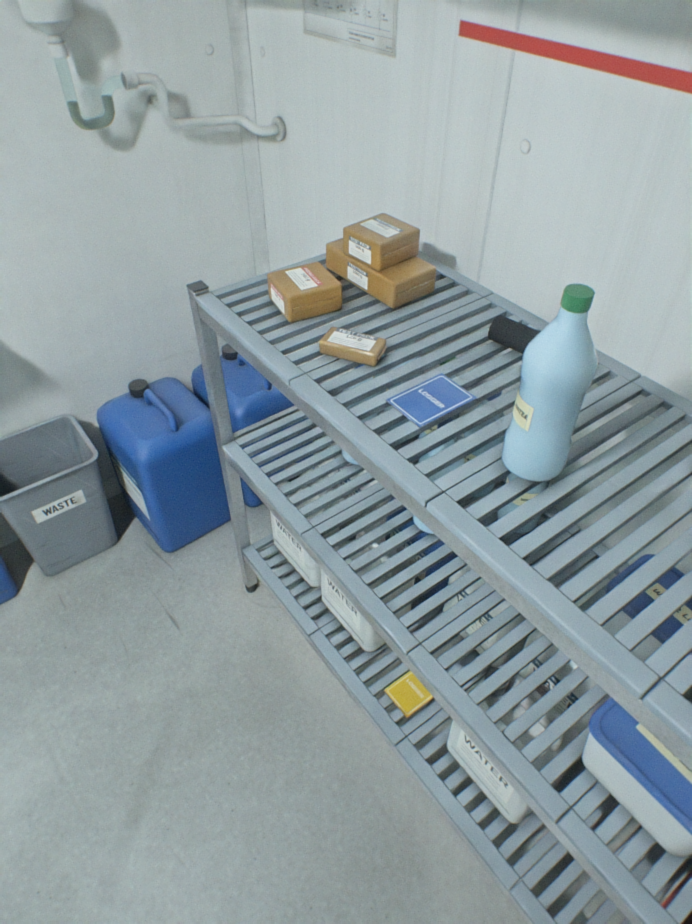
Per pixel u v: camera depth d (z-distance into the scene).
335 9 1.239
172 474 1.698
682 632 0.653
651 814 0.813
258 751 1.467
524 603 0.704
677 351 0.960
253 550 1.633
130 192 1.580
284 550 1.583
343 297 1.135
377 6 1.151
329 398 0.927
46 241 1.526
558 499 0.789
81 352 1.741
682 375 0.969
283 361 0.993
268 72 1.508
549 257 1.077
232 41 1.523
